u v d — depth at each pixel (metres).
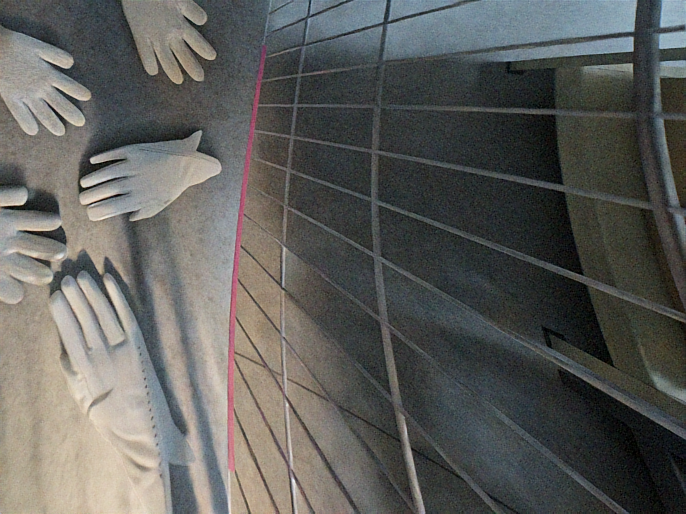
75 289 0.348
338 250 0.978
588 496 0.908
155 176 0.359
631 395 0.939
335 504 0.888
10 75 0.388
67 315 0.343
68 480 0.334
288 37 1.114
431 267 0.973
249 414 0.909
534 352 0.946
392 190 1.010
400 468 0.901
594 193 0.185
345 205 1.001
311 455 0.900
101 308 0.343
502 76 1.078
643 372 0.866
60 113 0.388
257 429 0.905
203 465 0.334
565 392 0.935
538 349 0.193
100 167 0.385
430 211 1.000
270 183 1.014
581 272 0.980
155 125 0.395
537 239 0.992
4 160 0.389
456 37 1.104
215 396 0.342
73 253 0.367
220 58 0.412
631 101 0.964
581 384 0.917
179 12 0.409
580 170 0.942
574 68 0.991
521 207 1.006
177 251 0.365
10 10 0.431
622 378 0.881
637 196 0.922
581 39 0.200
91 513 0.330
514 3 1.123
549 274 0.977
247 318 0.944
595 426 0.927
